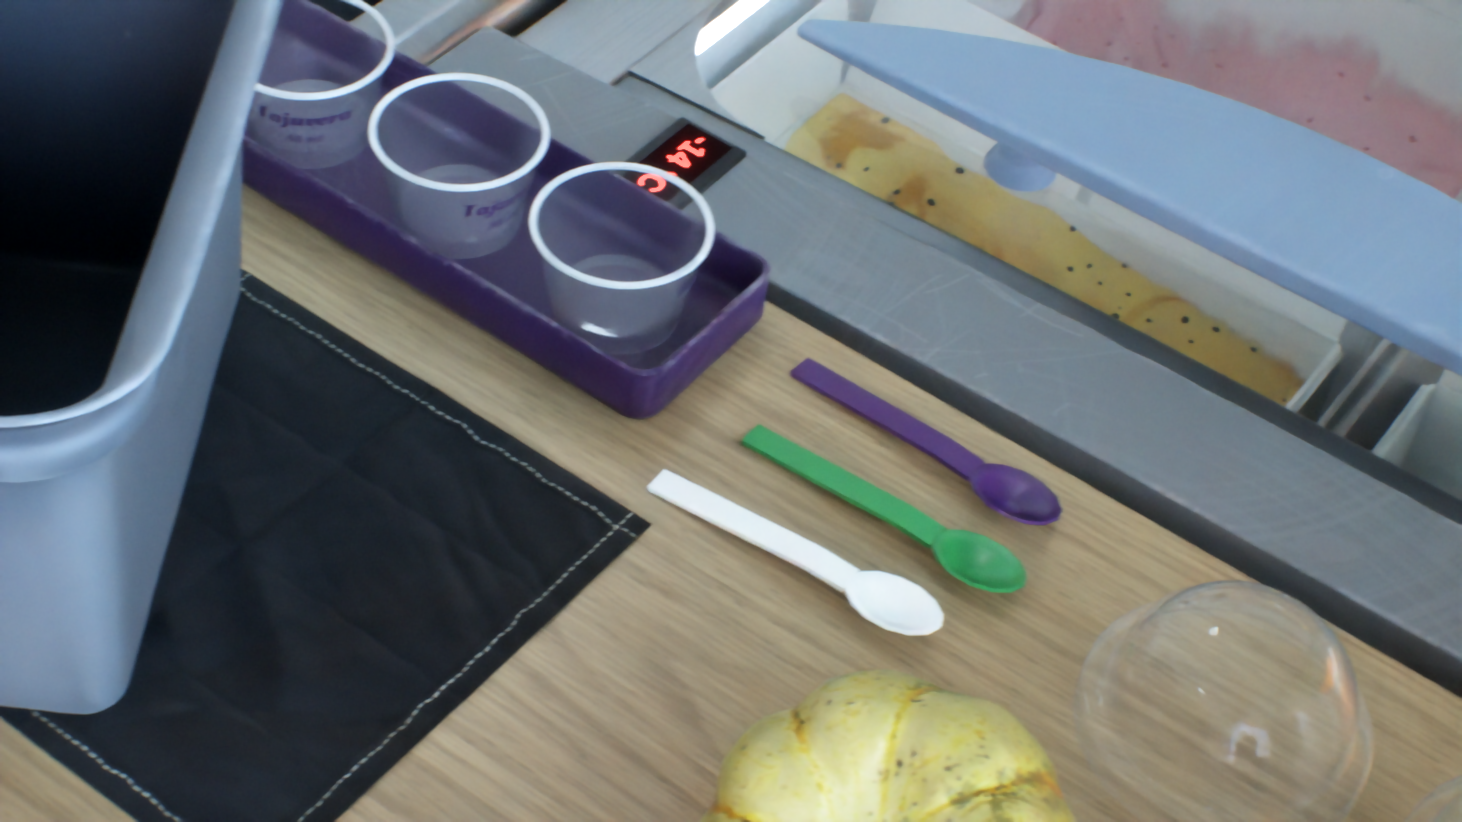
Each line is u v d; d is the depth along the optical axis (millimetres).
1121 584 665
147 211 691
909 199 1057
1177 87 785
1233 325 1003
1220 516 690
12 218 697
